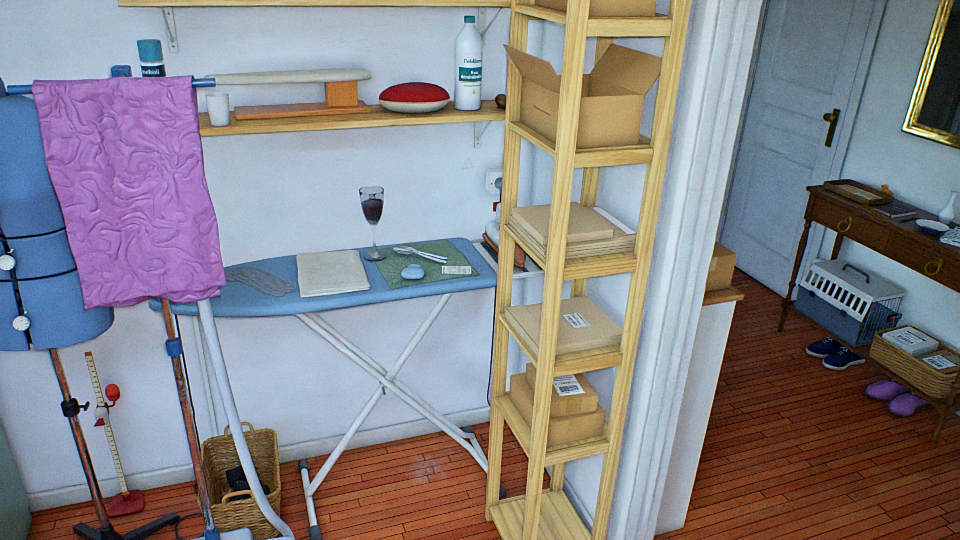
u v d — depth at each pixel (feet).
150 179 4.574
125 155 4.429
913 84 9.796
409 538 7.371
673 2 4.628
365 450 8.614
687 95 4.920
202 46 6.126
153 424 7.574
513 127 5.544
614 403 6.120
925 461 8.773
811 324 11.957
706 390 6.751
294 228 7.166
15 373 6.798
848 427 9.368
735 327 11.766
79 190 4.418
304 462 8.213
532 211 5.775
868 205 9.876
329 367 8.047
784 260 12.673
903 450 8.960
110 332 6.959
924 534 7.644
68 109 4.202
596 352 5.872
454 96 6.816
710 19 4.604
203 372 7.474
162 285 4.870
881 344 9.770
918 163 9.878
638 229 5.400
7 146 4.778
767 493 8.170
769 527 7.682
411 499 7.890
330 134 6.872
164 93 4.357
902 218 9.469
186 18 5.986
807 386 10.231
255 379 7.775
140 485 7.798
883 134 10.369
